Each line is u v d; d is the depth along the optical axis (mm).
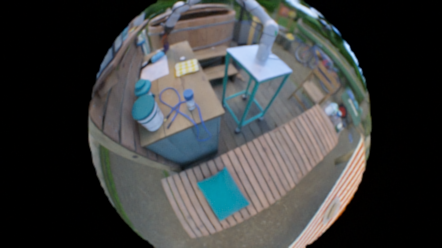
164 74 610
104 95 186
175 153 718
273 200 861
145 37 823
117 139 250
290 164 1022
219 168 951
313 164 968
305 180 1260
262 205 863
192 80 603
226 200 755
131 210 768
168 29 515
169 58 689
